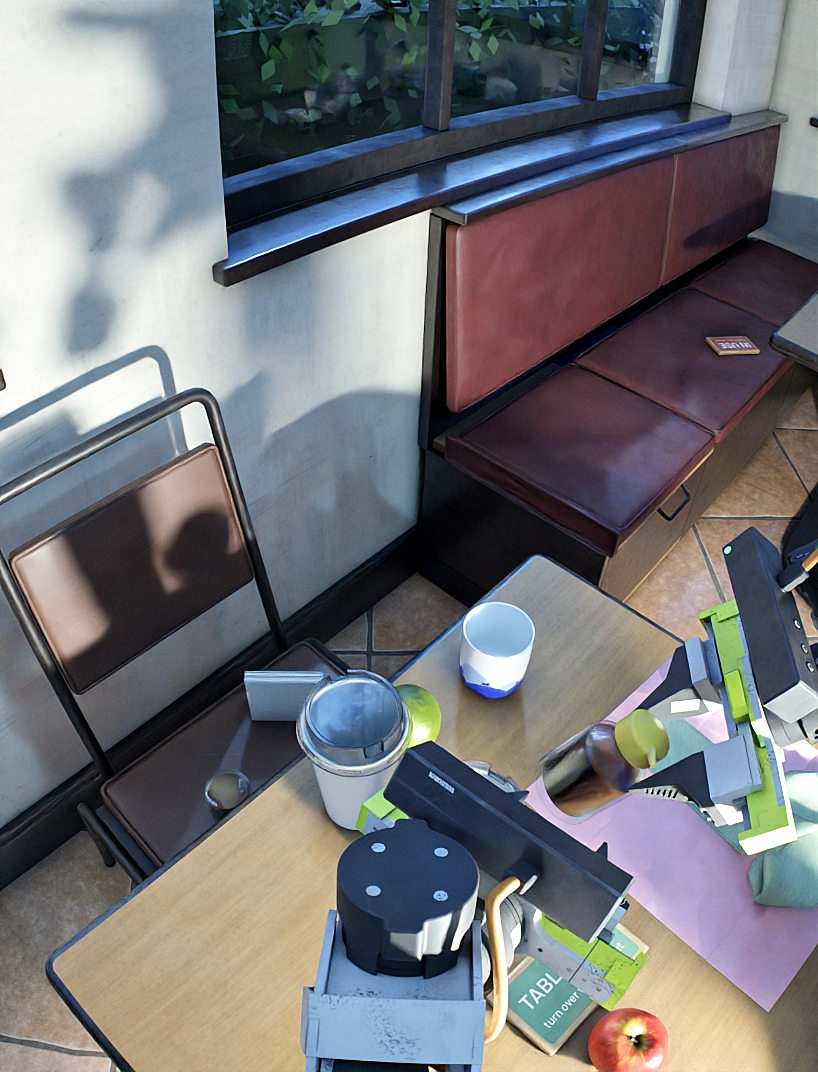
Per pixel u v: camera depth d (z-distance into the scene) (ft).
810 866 2.235
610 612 3.073
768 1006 1.922
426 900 1.010
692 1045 1.853
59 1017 3.700
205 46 2.851
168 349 3.563
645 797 2.474
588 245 5.628
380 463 5.412
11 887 4.262
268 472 4.558
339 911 1.045
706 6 6.362
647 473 5.216
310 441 4.718
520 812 1.169
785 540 6.939
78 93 2.557
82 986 1.909
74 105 2.573
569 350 6.589
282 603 5.316
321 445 4.818
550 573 3.216
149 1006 1.894
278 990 1.971
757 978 1.993
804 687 1.231
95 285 3.083
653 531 5.551
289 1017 1.914
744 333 6.859
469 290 4.770
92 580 3.045
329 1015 0.910
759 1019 1.894
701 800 1.474
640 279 6.502
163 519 3.215
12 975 3.840
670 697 1.717
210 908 2.139
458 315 4.816
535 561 3.263
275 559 5.017
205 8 2.742
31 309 2.899
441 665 2.855
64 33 2.368
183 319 3.543
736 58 6.641
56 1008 3.738
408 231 4.443
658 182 6.056
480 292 4.853
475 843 1.150
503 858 1.127
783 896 2.134
